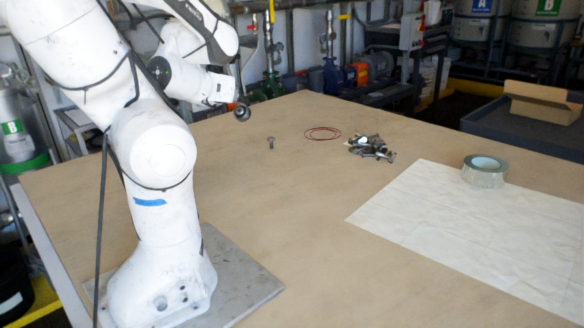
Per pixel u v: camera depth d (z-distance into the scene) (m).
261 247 0.884
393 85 3.369
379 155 1.251
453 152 1.285
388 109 3.578
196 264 0.698
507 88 1.573
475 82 4.417
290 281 0.785
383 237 0.899
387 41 3.504
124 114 0.571
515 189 1.064
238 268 0.808
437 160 1.237
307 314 0.708
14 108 1.705
